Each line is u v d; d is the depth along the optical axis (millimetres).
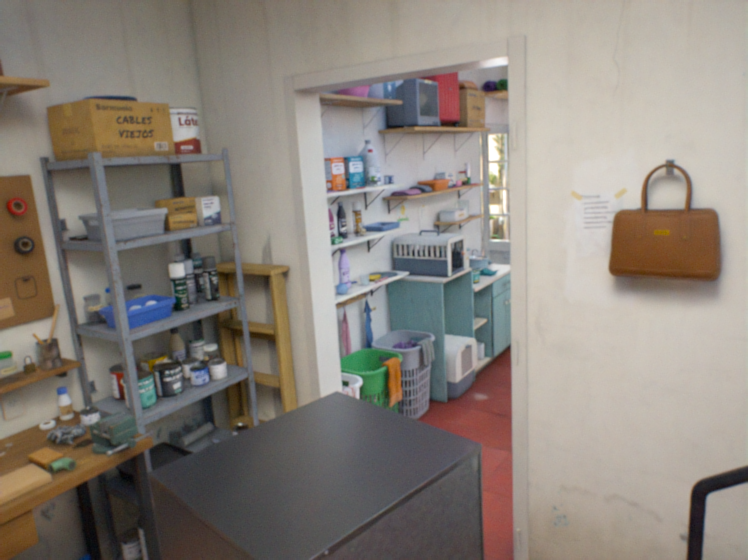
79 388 2332
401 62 2107
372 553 1262
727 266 1677
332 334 2750
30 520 1699
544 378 2069
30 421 2179
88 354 2354
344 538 1191
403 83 3881
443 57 2013
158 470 1500
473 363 4365
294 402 2721
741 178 1612
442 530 1446
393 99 3719
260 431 1683
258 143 2597
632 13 1675
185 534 1389
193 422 2832
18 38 2055
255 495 1358
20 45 2062
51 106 2066
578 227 1888
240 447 1595
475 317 4726
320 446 1572
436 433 1603
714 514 1844
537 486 2178
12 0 2031
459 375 4163
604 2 1709
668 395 1845
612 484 2012
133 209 2322
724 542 1845
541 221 1954
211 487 1404
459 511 1492
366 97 3520
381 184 3931
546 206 1933
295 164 2490
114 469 2488
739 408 1739
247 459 1527
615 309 1880
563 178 1883
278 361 2632
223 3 2536
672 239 1637
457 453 1489
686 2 1597
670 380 1832
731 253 1664
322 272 2653
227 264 2749
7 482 1735
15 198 2033
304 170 2500
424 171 4625
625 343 1885
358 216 3698
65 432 2037
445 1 1977
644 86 1697
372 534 1255
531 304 2037
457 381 4141
